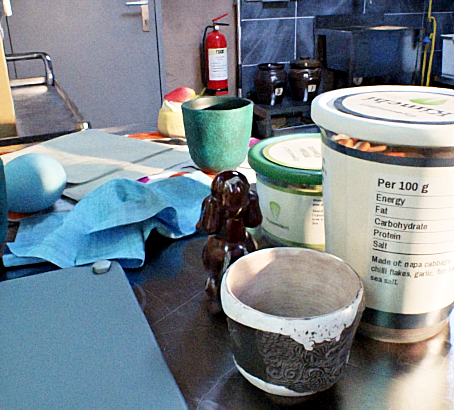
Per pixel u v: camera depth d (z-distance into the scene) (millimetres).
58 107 1144
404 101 296
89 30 3017
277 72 3263
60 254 397
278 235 415
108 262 378
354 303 238
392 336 313
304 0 3494
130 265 402
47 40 2942
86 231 435
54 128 961
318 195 380
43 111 1109
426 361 290
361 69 3339
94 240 422
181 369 291
